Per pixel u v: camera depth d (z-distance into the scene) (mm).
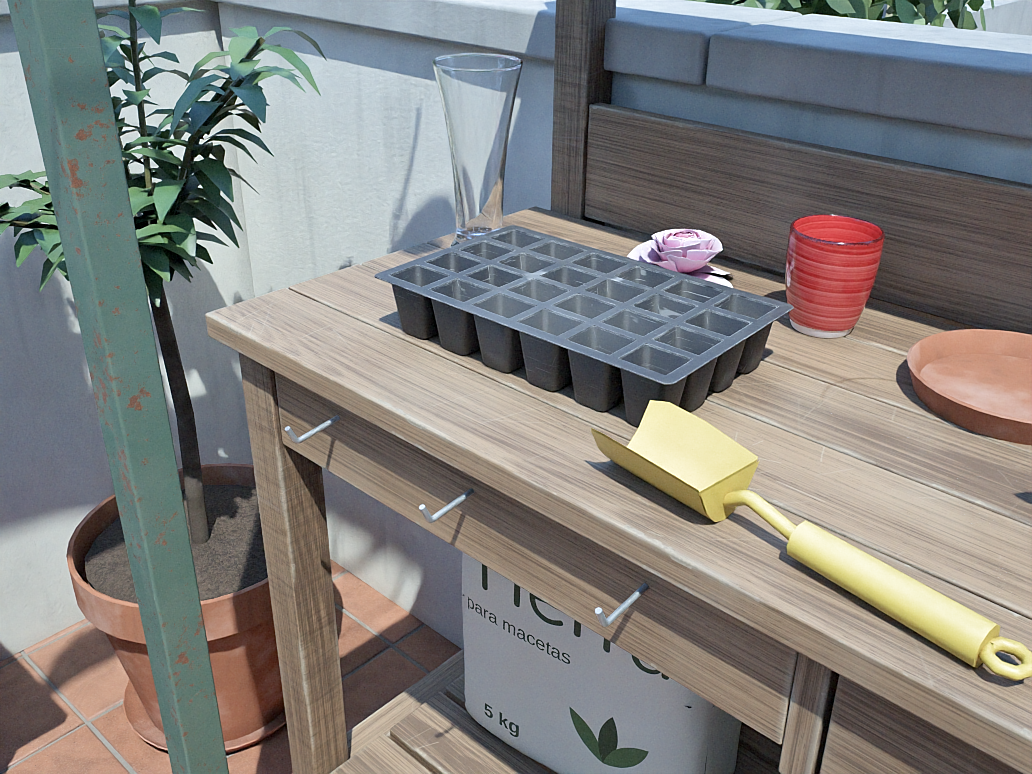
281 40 1410
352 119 1362
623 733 969
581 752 1017
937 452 654
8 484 1510
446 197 1284
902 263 854
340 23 1284
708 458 608
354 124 1362
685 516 587
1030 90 764
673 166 979
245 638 1339
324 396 754
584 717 994
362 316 839
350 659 1605
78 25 656
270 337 800
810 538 531
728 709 595
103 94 681
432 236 1329
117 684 1555
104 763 1422
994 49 851
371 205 1397
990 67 781
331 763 1062
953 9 3188
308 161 1464
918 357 748
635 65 997
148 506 815
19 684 1554
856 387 734
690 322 722
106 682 1558
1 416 1468
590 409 701
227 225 1186
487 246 863
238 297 1704
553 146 1070
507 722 1076
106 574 1351
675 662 613
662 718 932
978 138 819
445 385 730
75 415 1553
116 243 722
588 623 658
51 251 1075
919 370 744
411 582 1665
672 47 961
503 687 1057
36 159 1388
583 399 700
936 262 833
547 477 622
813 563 528
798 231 783
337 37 1325
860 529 578
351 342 794
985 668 480
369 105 1327
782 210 914
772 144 899
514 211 1209
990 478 628
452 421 683
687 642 600
